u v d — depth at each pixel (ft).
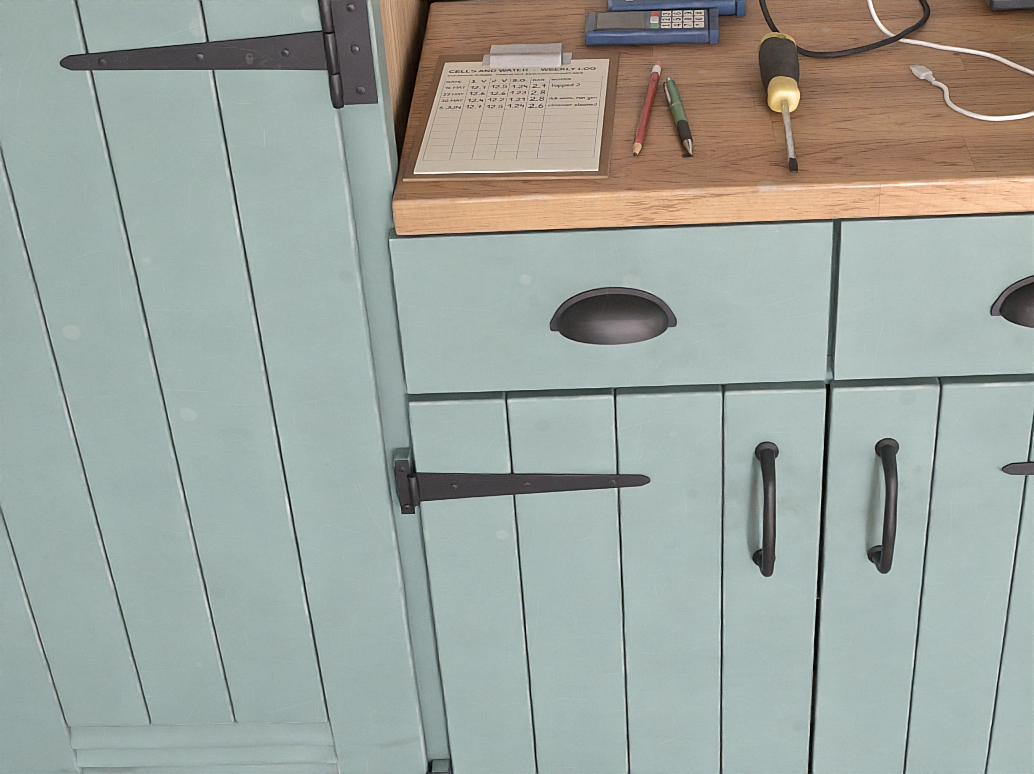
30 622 5.334
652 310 4.558
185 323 4.674
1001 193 4.351
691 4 5.243
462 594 5.205
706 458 4.883
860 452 4.851
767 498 4.784
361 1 4.118
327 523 5.065
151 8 4.152
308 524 5.069
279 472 4.959
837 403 4.756
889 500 4.770
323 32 4.158
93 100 4.300
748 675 5.364
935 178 4.345
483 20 5.360
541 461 4.908
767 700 5.424
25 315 4.676
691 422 4.812
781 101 4.652
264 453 4.921
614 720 5.497
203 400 4.821
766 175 4.412
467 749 5.591
